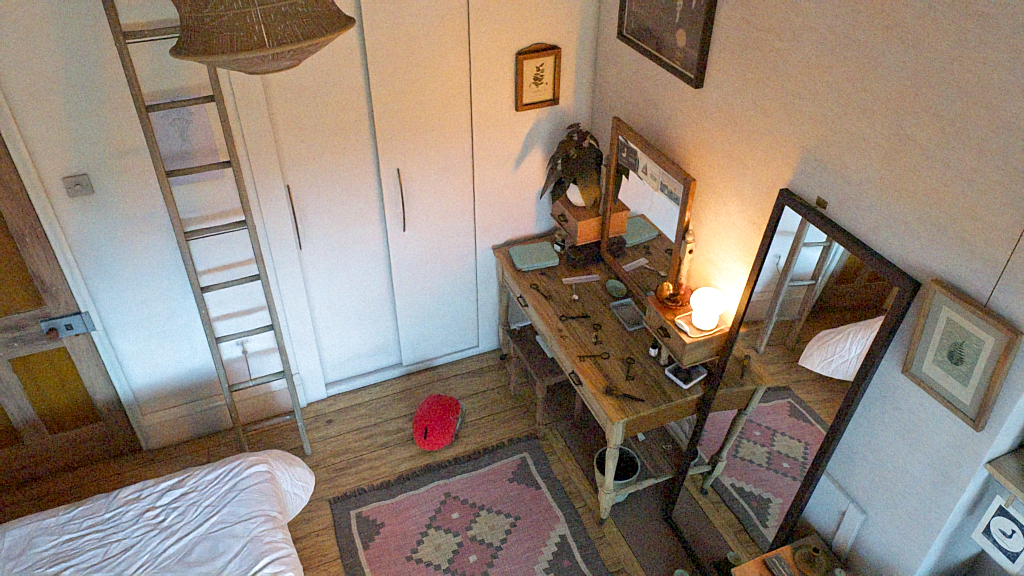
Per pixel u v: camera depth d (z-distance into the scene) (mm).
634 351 3128
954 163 1828
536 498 3398
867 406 2299
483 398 3905
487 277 3882
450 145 3366
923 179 1921
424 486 3451
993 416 1892
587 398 3073
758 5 2333
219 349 3486
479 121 3341
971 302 1838
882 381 2217
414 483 3467
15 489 3453
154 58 2676
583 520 3314
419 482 3471
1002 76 1667
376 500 3390
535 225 3810
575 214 3461
